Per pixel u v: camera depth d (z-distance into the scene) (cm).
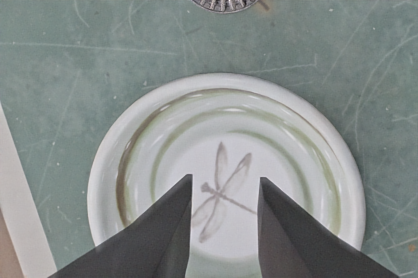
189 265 37.5
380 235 37.2
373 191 36.9
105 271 18.8
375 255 37.5
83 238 38.9
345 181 34.6
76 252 39.1
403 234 37.1
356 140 36.5
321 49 35.8
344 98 36.2
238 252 37.2
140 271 18.9
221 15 36.0
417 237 37.1
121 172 36.4
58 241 39.1
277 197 23.4
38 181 38.6
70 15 36.8
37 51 37.3
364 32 35.5
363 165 36.7
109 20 36.7
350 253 20.2
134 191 36.9
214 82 34.2
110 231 36.5
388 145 36.4
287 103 34.0
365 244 37.4
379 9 35.2
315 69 36.1
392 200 36.9
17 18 37.1
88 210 36.1
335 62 35.9
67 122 37.9
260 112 35.4
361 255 20.2
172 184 36.9
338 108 36.3
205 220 37.1
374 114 36.2
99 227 36.1
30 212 39.3
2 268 127.0
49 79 37.5
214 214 37.0
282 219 22.0
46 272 39.8
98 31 36.8
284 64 36.2
